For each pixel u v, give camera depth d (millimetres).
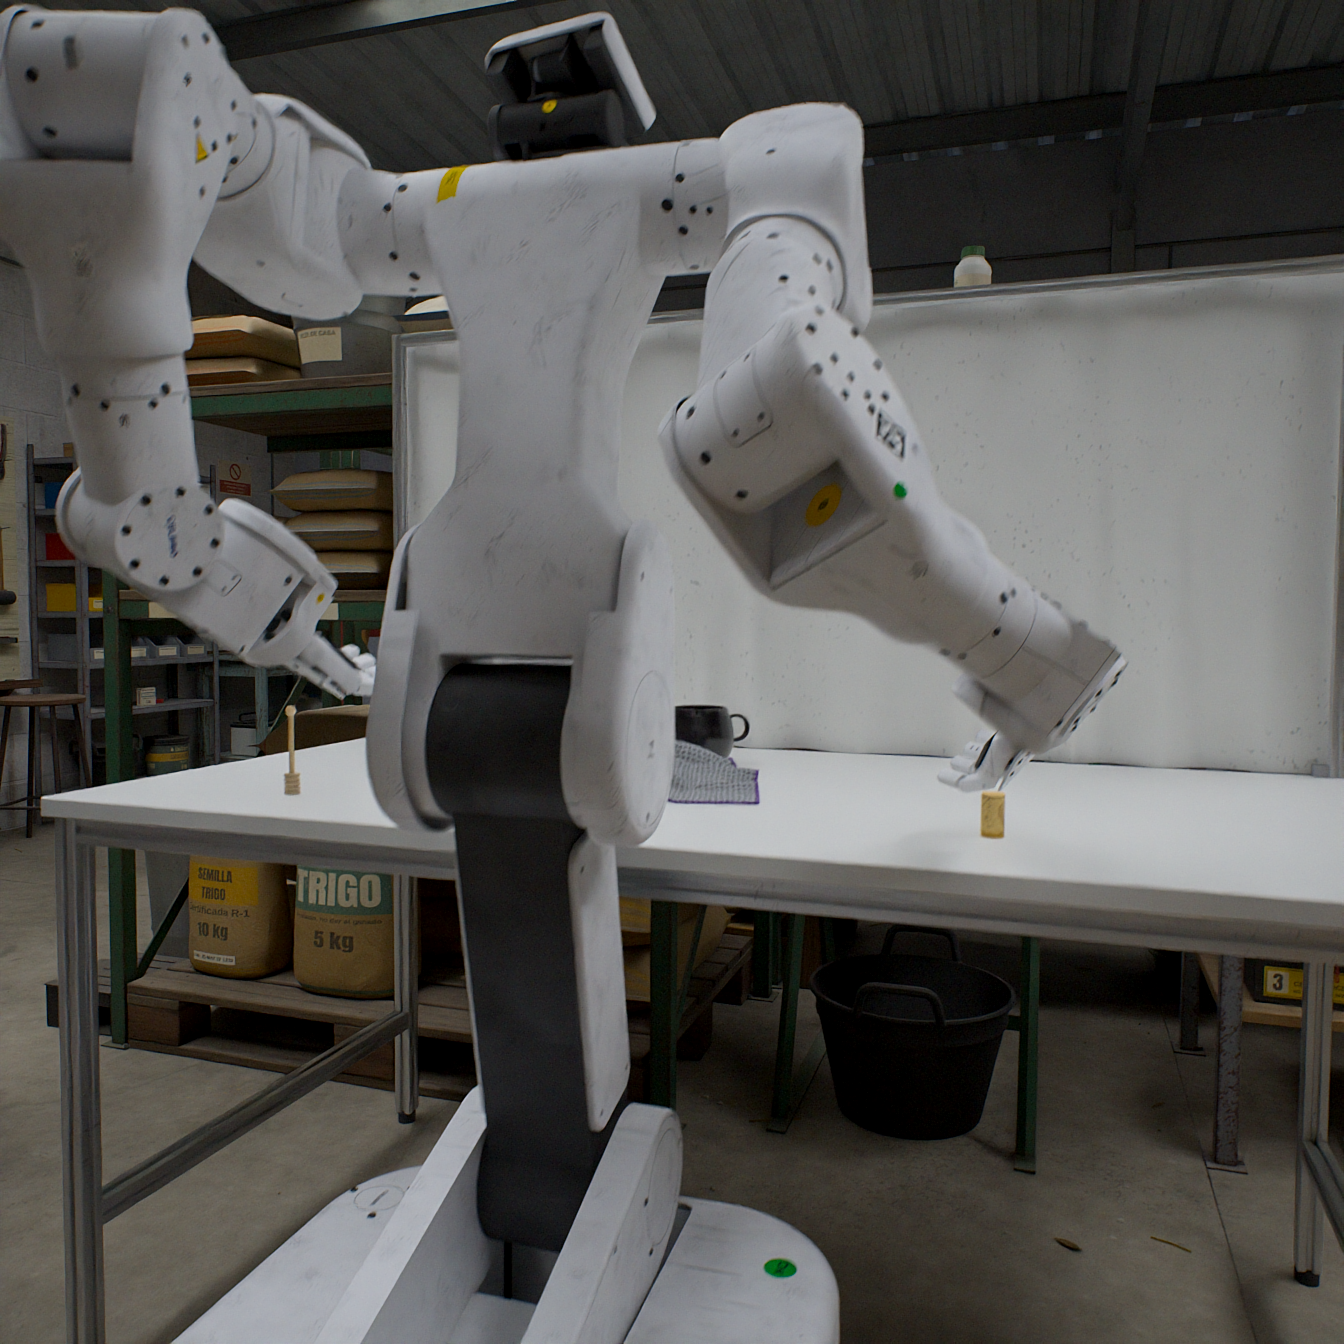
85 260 682
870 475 634
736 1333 905
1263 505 1620
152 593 837
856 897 1041
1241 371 1618
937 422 1757
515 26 4349
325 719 2681
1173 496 1658
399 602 936
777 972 2850
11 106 690
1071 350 1693
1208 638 1659
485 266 917
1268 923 921
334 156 951
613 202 888
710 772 1456
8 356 4723
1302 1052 1603
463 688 895
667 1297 951
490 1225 994
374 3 4164
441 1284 932
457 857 920
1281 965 1948
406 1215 921
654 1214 985
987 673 764
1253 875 989
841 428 629
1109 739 1719
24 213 674
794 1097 2192
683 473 692
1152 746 1672
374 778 889
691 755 1497
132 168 663
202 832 1284
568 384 888
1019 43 4374
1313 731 1616
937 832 1171
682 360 1896
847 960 2309
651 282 952
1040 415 1710
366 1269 874
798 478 683
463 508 907
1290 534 1617
